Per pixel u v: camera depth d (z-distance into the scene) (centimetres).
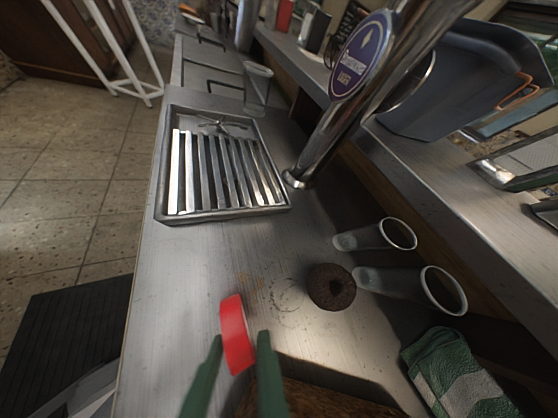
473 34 16.4
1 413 47.7
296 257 24.5
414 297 27.1
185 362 14.5
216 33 105.5
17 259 67.9
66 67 134.0
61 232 78.1
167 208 20.7
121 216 91.1
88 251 77.1
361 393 17.1
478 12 193.0
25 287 64.0
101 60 148.9
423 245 33.5
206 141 33.4
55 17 102.8
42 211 80.8
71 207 85.9
